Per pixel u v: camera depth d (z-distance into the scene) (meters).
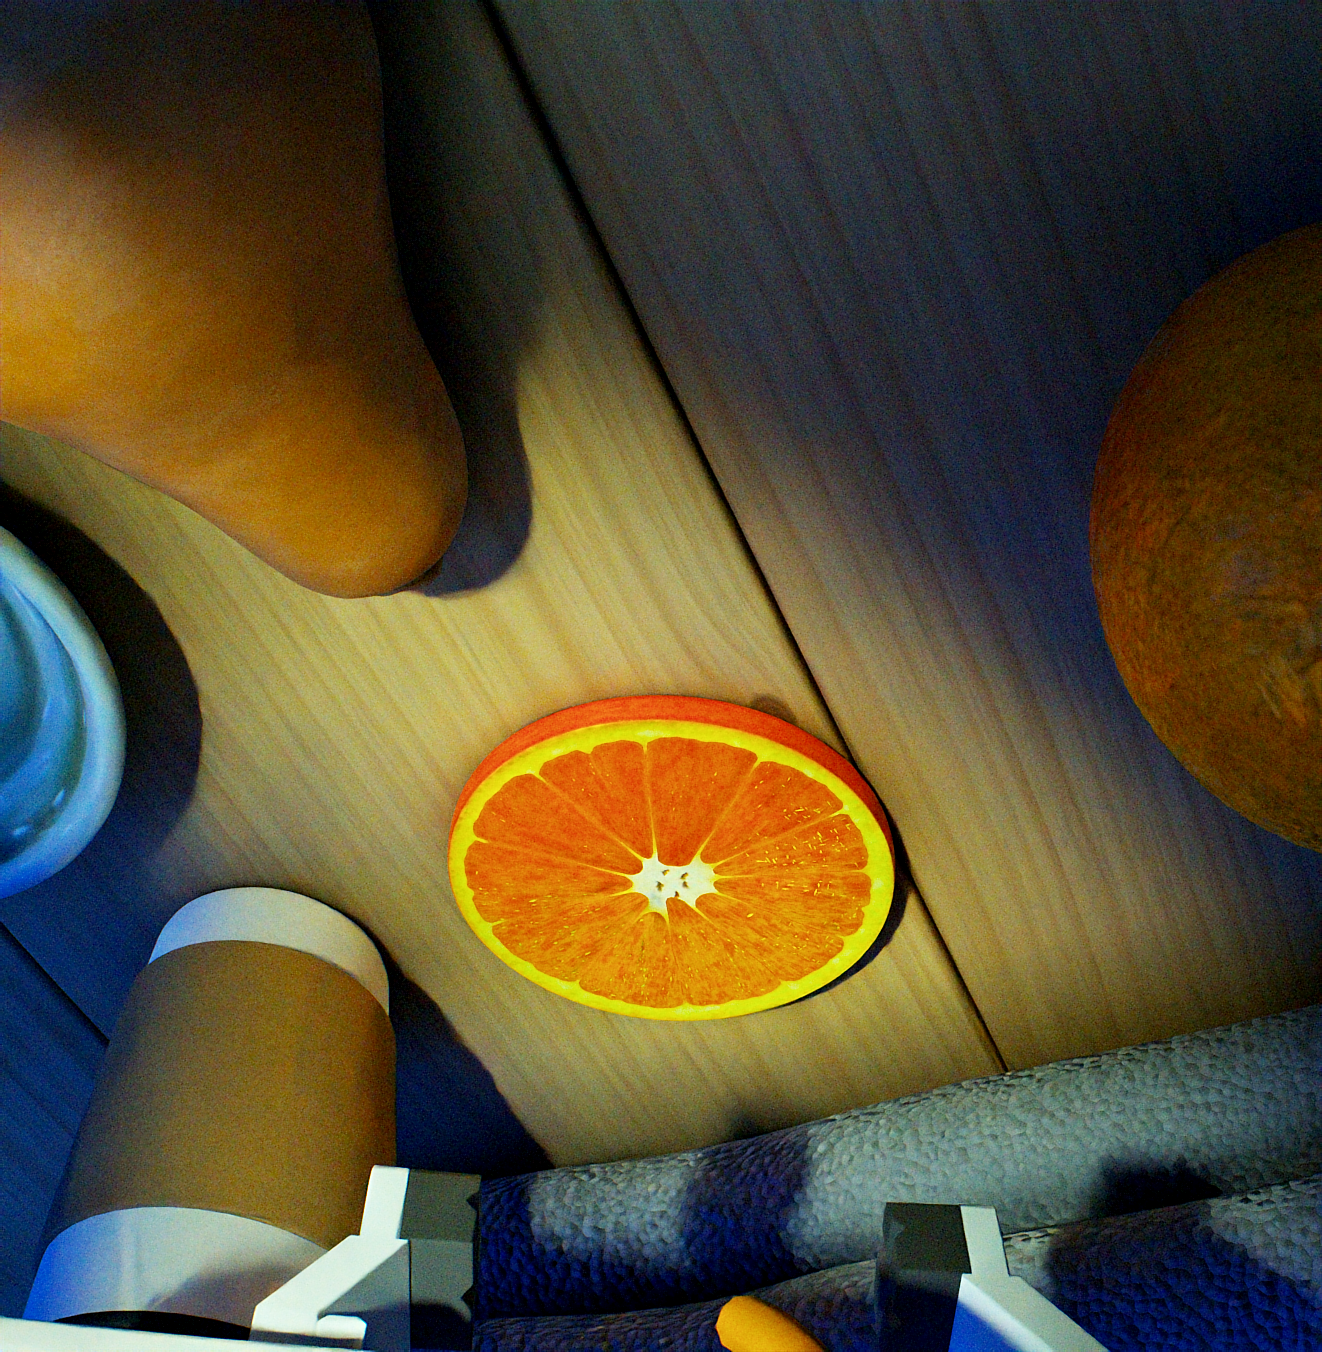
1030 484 0.319
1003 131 0.274
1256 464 0.241
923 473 0.316
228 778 0.351
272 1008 0.349
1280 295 0.249
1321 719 0.247
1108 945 0.401
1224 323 0.252
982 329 0.298
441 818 0.363
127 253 0.203
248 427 0.242
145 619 0.324
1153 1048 0.407
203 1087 0.333
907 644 0.341
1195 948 0.403
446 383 0.297
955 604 0.336
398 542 0.281
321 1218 0.329
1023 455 0.315
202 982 0.349
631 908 0.375
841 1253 0.406
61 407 0.221
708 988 0.392
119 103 0.196
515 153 0.270
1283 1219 0.371
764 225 0.282
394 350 0.259
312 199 0.219
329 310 0.237
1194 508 0.247
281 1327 0.245
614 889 0.371
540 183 0.274
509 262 0.283
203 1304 0.306
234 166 0.207
